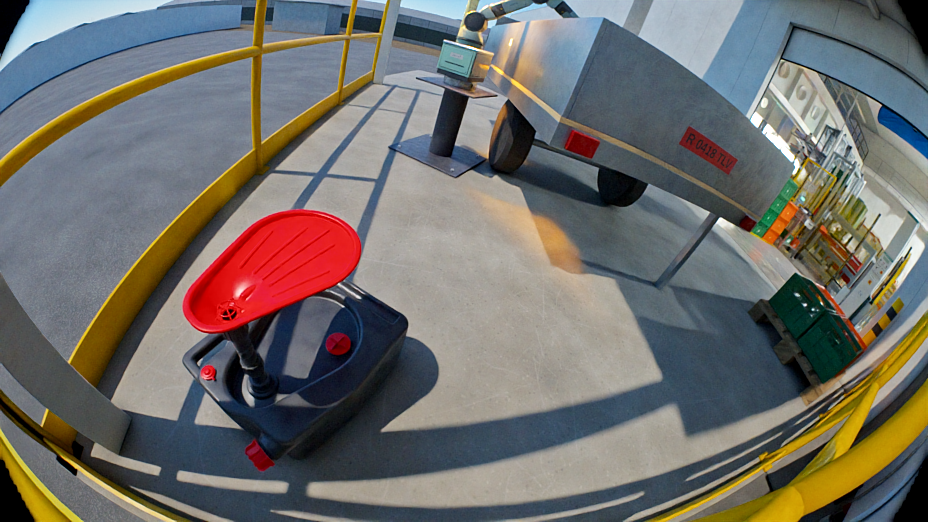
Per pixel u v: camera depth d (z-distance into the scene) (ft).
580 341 3.292
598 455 2.262
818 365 3.501
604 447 2.334
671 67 2.310
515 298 3.538
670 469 2.233
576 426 2.454
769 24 6.954
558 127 2.778
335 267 1.432
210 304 1.097
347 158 4.987
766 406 3.175
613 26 2.104
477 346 2.873
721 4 9.269
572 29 2.627
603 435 2.430
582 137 2.777
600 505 1.897
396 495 1.690
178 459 1.282
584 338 3.346
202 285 1.081
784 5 5.857
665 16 13.501
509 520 1.718
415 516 1.610
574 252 4.739
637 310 4.064
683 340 3.843
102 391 1.254
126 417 1.211
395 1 8.144
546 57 3.254
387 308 2.223
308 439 1.503
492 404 2.443
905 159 17.177
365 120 6.689
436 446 2.045
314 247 1.497
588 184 7.689
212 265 1.152
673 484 2.105
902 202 18.970
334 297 2.185
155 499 0.996
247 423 1.374
